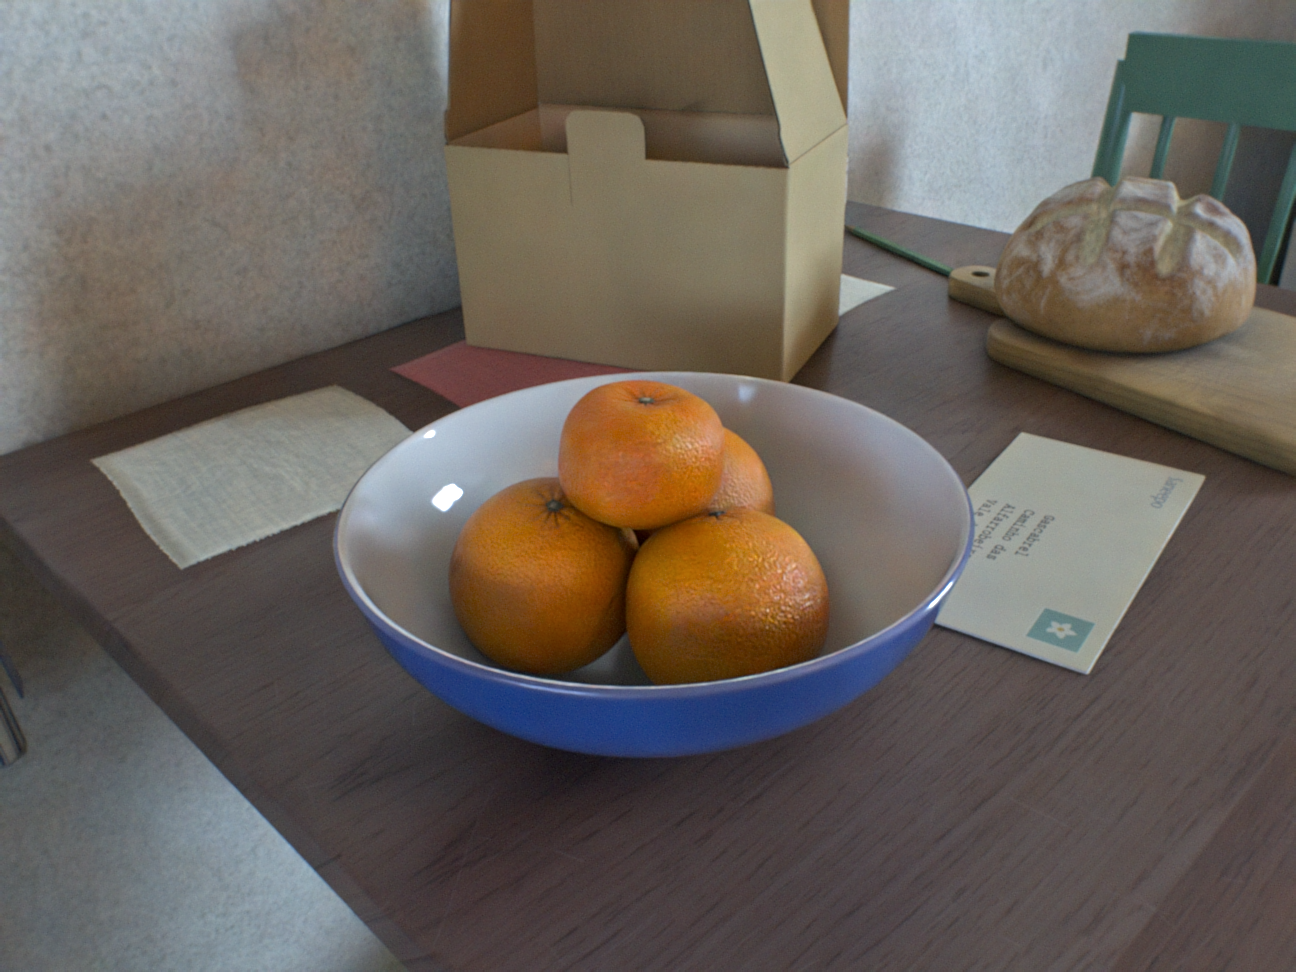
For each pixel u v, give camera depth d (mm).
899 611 431
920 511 458
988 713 448
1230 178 1975
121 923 867
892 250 964
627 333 746
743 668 388
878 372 744
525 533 412
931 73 1248
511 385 744
